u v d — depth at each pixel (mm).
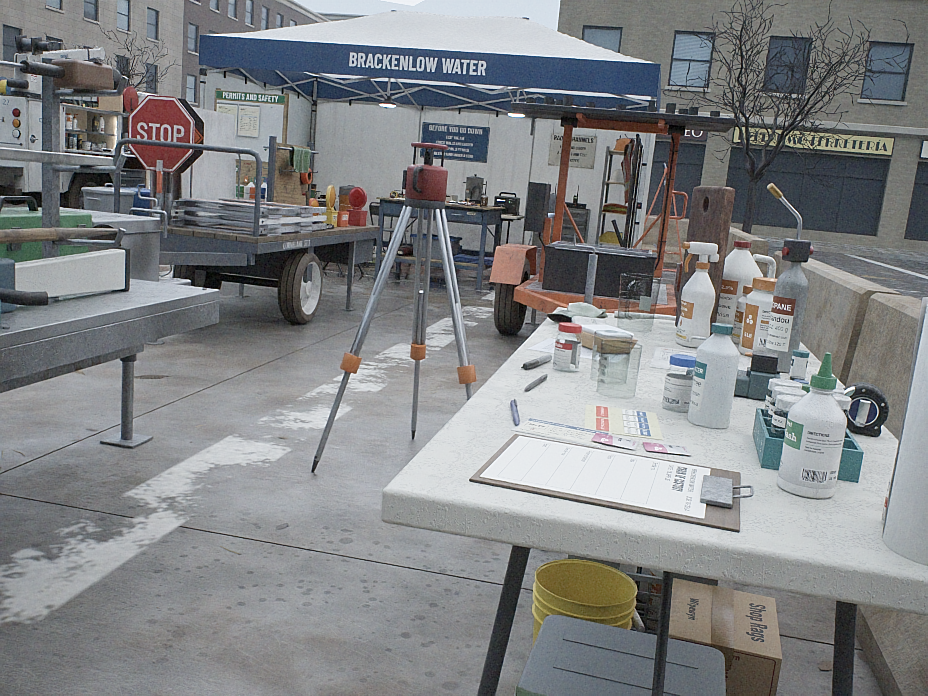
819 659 2239
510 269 6317
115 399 3988
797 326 1991
